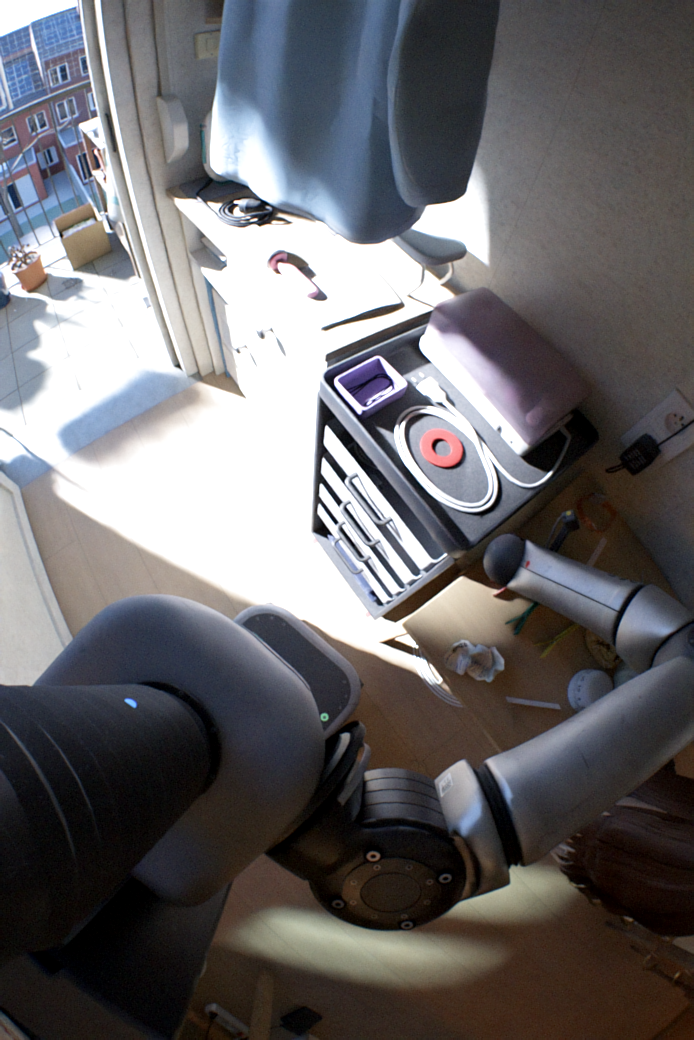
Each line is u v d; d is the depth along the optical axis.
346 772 0.215
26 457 1.407
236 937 0.835
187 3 0.404
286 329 0.743
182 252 1.087
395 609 1.349
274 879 0.954
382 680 1.255
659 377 0.507
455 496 0.611
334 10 0.232
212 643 0.218
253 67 0.345
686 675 0.221
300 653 1.034
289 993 0.737
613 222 0.426
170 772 0.112
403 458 0.621
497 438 0.660
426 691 1.252
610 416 0.629
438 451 0.638
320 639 1.062
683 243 0.357
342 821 0.187
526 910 0.929
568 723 0.242
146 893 0.168
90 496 1.384
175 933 0.147
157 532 1.364
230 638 0.232
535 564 0.448
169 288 1.203
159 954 0.120
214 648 0.216
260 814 0.169
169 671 0.196
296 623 1.066
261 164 0.473
